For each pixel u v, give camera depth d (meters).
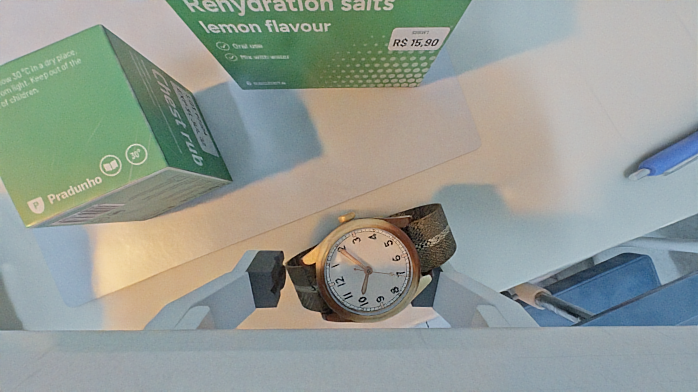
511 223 0.129
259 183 0.123
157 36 0.120
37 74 0.074
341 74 0.109
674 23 0.128
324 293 0.073
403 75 0.112
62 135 0.075
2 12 0.117
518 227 0.129
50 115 0.075
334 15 0.075
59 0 0.118
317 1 0.070
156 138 0.077
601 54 0.128
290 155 0.123
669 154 0.122
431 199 0.128
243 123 0.122
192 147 0.096
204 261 0.125
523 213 0.129
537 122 0.128
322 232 0.126
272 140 0.123
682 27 0.129
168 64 0.120
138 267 0.123
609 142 0.129
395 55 0.097
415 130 0.125
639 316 0.173
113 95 0.075
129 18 0.119
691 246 0.375
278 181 0.124
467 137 0.126
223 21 0.076
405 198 0.127
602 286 0.417
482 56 0.126
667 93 0.130
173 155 0.082
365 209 0.127
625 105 0.129
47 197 0.076
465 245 0.129
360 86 0.121
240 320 0.083
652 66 0.129
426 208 0.110
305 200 0.124
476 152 0.127
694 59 0.129
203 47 0.120
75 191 0.076
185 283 0.125
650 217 0.131
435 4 0.072
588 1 0.127
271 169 0.123
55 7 0.118
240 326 0.127
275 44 0.088
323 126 0.123
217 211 0.123
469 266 0.129
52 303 0.123
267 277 0.084
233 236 0.124
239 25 0.078
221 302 0.075
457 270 0.129
